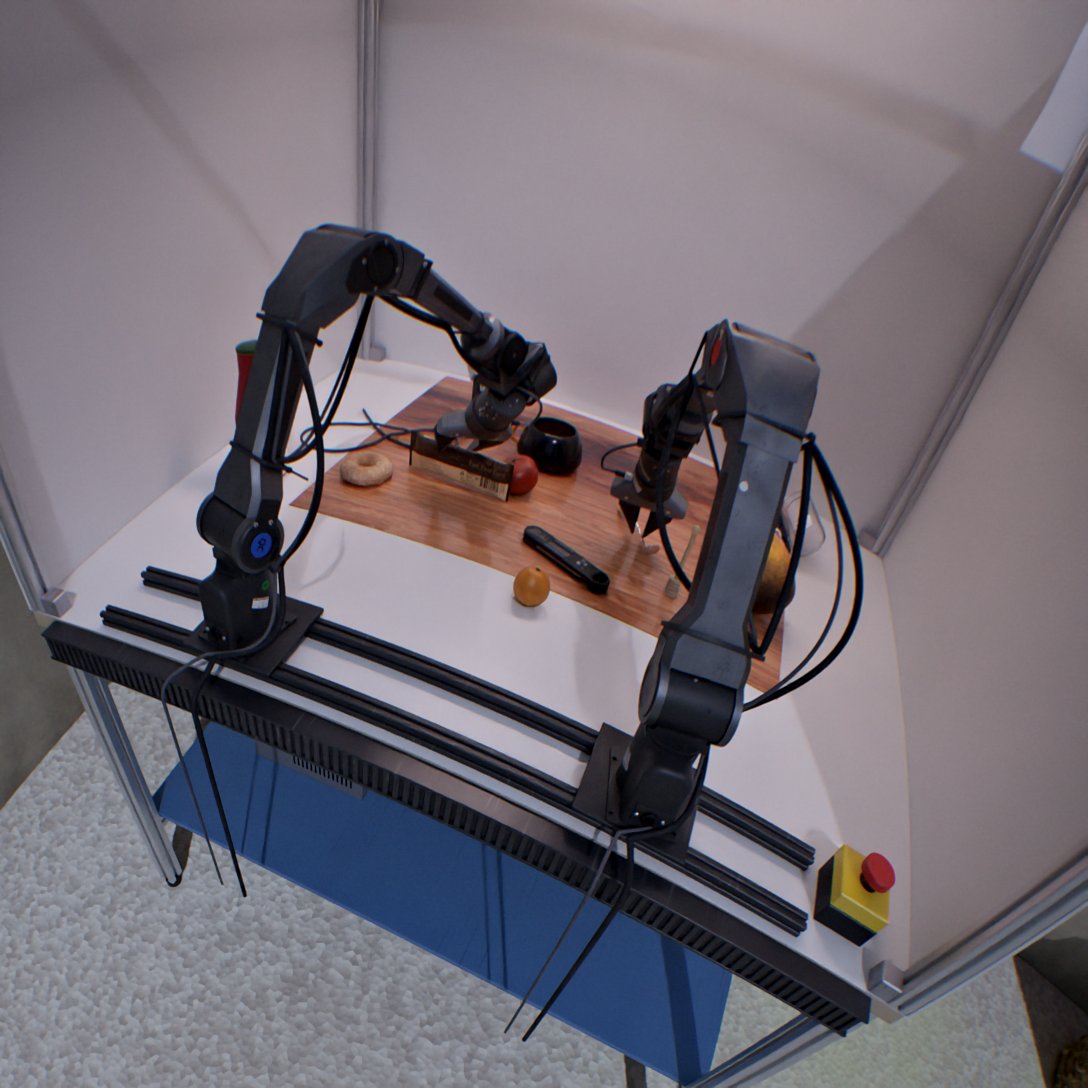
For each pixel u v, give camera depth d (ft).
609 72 1.655
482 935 3.734
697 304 2.546
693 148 1.817
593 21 1.456
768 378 1.105
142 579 2.615
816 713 2.360
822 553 2.944
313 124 2.098
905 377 2.164
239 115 1.759
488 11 1.573
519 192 2.441
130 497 2.746
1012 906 1.298
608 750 2.102
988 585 1.775
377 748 2.207
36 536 2.367
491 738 2.220
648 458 2.143
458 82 1.973
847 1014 1.847
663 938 3.737
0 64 0.931
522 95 1.930
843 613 2.701
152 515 2.847
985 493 1.826
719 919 1.956
